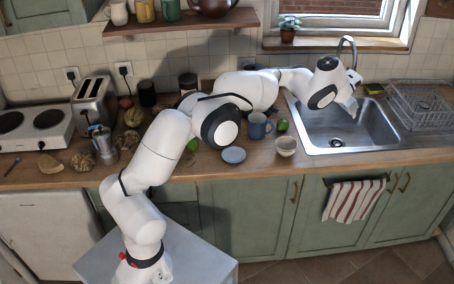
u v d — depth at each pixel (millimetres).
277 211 1555
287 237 1704
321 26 1688
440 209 1694
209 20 1330
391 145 1388
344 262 1940
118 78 1652
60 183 1270
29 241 1527
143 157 826
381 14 1665
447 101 1649
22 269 1667
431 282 1783
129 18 1391
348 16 1665
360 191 1387
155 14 1412
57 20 1126
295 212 1574
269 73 947
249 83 865
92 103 1351
